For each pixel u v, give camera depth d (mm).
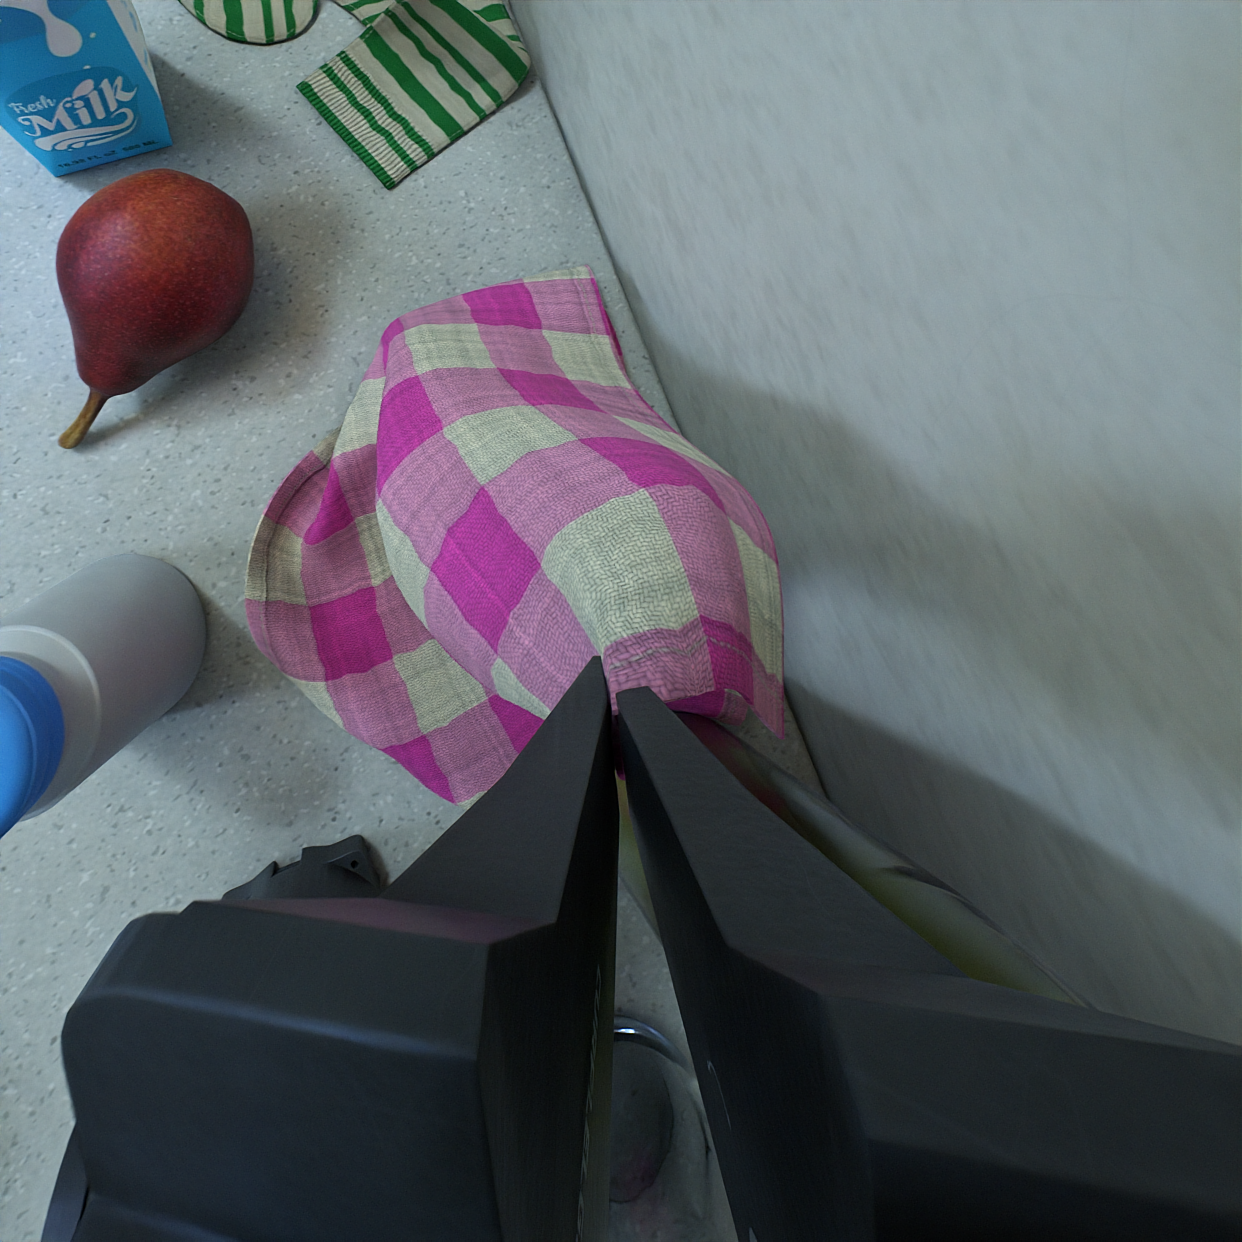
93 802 228
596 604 109
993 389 137
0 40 187
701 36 190
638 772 81
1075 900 154
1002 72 118
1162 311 106
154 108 255
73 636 167
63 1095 211
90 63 212
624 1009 223
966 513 152
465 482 160
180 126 281
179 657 212
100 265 199
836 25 147
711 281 220
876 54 140
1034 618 143
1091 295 114
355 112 284
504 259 276
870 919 52
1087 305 115
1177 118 97
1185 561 113
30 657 158
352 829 230
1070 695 140
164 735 233
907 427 160
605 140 260
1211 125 94
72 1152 120
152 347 215
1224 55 91
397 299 270
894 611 183
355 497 245
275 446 256
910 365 154
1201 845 124
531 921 53
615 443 154
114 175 275
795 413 199
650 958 227
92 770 166
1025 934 172
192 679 233
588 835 71
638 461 142
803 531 212
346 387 262
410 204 279
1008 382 133
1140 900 138
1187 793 123
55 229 269
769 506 226
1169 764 125
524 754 80
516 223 280
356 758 235
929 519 162
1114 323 112
